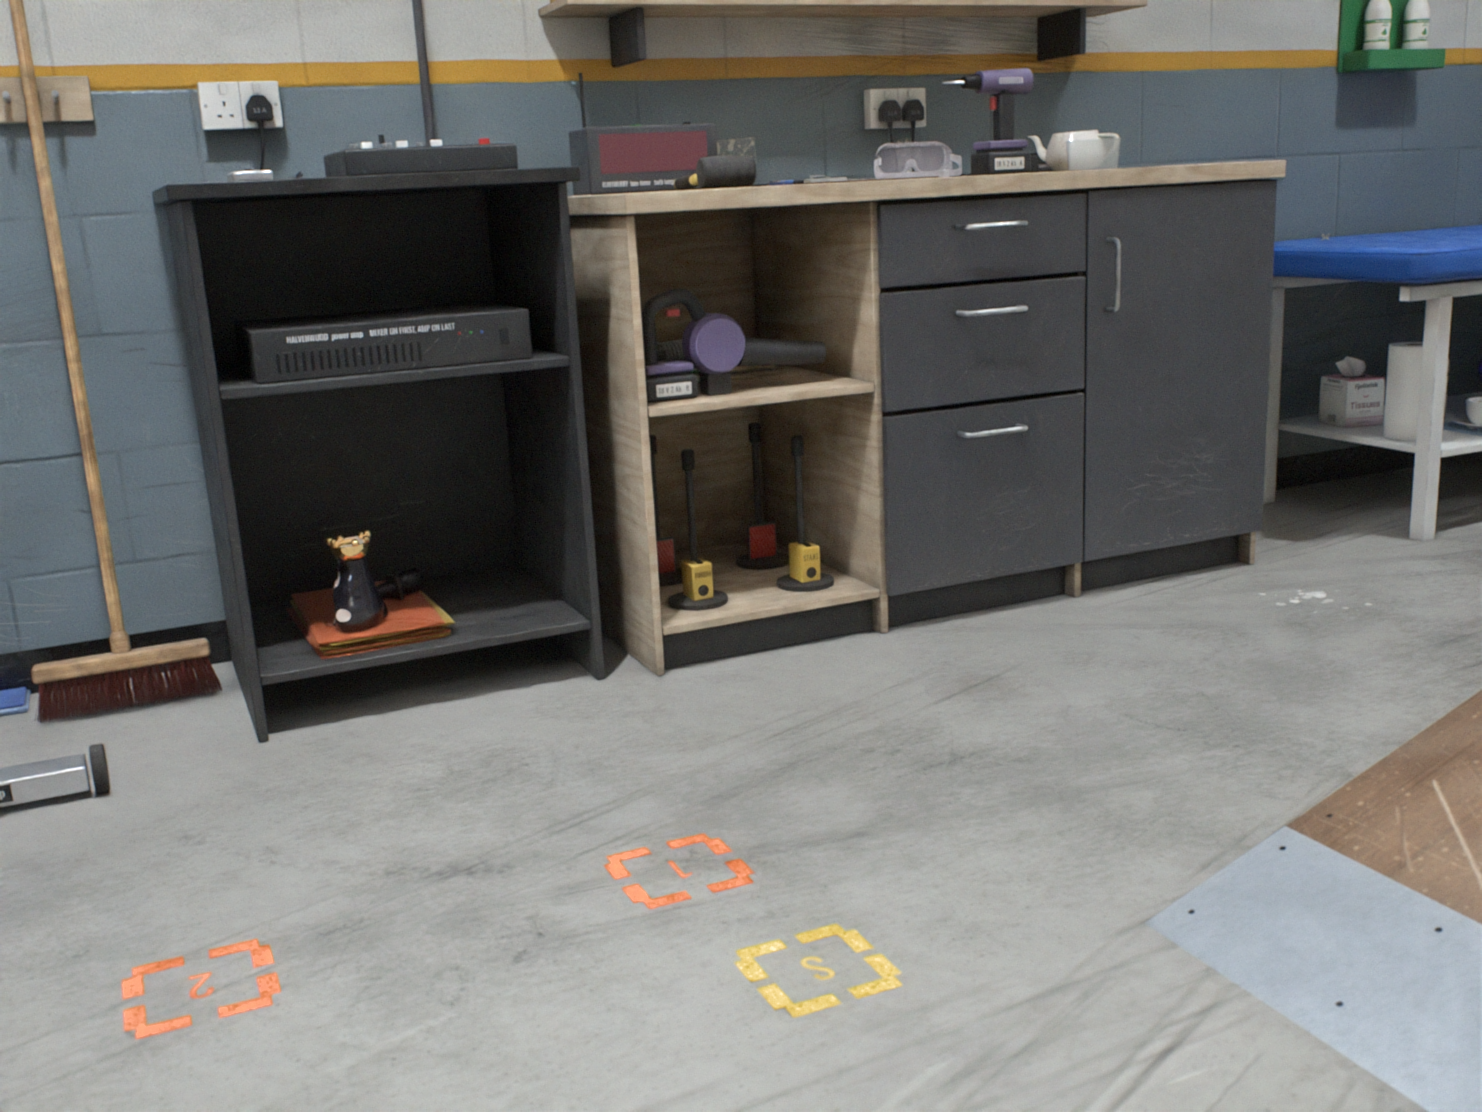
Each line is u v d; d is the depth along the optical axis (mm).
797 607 2836
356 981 1716
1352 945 1603
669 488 3277
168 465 2852
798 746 2369
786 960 1714
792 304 3083
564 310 2577
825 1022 1583
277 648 2642
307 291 2858
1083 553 3075
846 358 2893
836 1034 1559
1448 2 3933
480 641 2637
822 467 3066
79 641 2854
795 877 1919
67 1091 1528
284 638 2702
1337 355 4043
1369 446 4163
